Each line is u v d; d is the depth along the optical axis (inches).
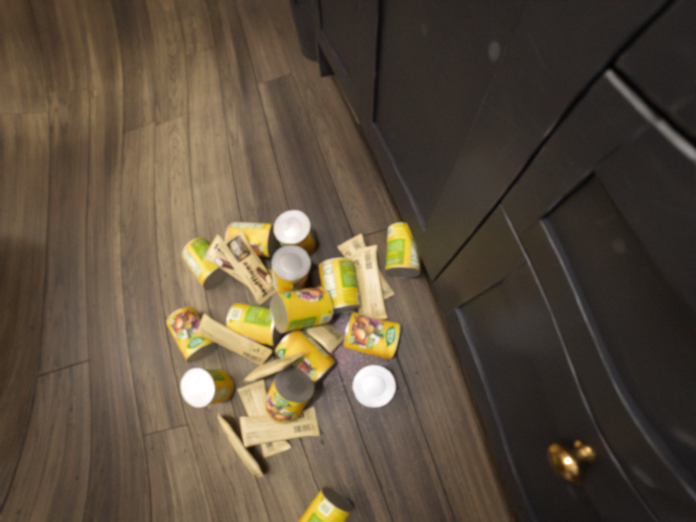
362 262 26.51
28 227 29.83
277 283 24.67
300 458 22.96
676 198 4.68
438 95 12.22
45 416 23.67
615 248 6.33
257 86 36.03
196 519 21.16
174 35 40.51
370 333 23.28
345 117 33.55
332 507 19.22
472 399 24.36
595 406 7.92
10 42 38.91
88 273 28.00
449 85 11.06
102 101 36.11
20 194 31.24
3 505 22.01
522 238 9.80
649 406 6.59
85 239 29.30
